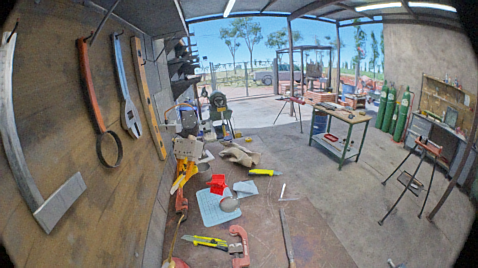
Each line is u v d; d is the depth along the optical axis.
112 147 0.327
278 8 2.753
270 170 0.840
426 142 0.645
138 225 0.351
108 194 0.267
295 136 3.088
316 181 1.816
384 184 1.375
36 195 0.070
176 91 1.278
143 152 0.522
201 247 0.474
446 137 0.867
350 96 4.380
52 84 0.125
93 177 0.229
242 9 2.727
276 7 2.681
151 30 0.619
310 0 2.122
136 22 0.456
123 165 0.367
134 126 0.438
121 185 0.333
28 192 0.056
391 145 2.135
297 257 0.392
